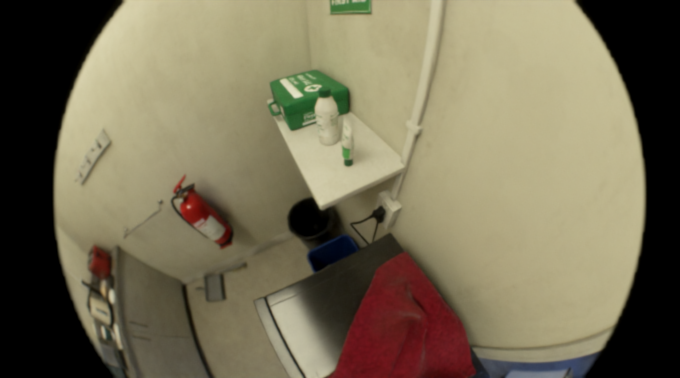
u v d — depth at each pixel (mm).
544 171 136
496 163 206
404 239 575
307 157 419
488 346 300
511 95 141
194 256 1039
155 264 812
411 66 262
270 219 1244
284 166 980
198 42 322
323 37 451
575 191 96
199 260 1101
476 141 224
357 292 323
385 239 387
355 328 272
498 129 182
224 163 750
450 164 293
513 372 556
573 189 98
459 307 403
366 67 368
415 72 262
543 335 132
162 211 658
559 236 127
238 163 799
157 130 427
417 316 273
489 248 265
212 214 772
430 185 366
